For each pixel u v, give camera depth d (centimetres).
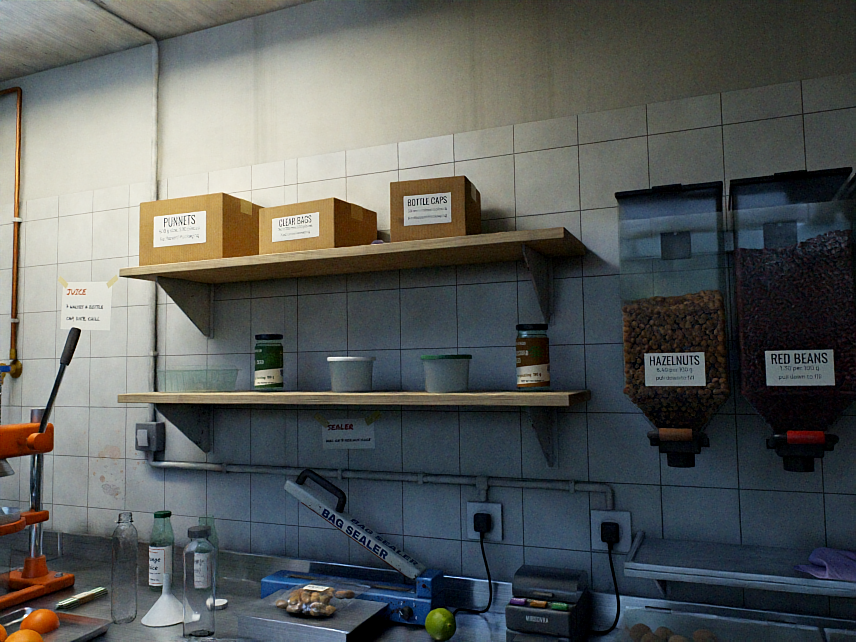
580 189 152.8
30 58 215.1
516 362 143.3
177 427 177.4
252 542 181.3
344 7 180.6
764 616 132.6
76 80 218.1
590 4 155.1
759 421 136.3
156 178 200.0
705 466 139.7
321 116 181.4
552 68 157.7
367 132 175.7
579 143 153.5
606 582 145.9
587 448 149.0
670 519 141.7
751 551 131.3
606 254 149.8
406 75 172.3
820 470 131.8
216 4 185.2
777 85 138.5
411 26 172.5
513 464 155.2
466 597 156.0
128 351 202.0
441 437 162.3
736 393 138.2
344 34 180.1
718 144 142.2
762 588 113.2
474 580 155.5
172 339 195.7
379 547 151.6
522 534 153.5
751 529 135.8
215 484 187.0
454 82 167.1
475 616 151.3
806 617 129.9
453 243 138.5
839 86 134.2
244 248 173.2
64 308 213.1
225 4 185.3
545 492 152.0
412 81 171.5
